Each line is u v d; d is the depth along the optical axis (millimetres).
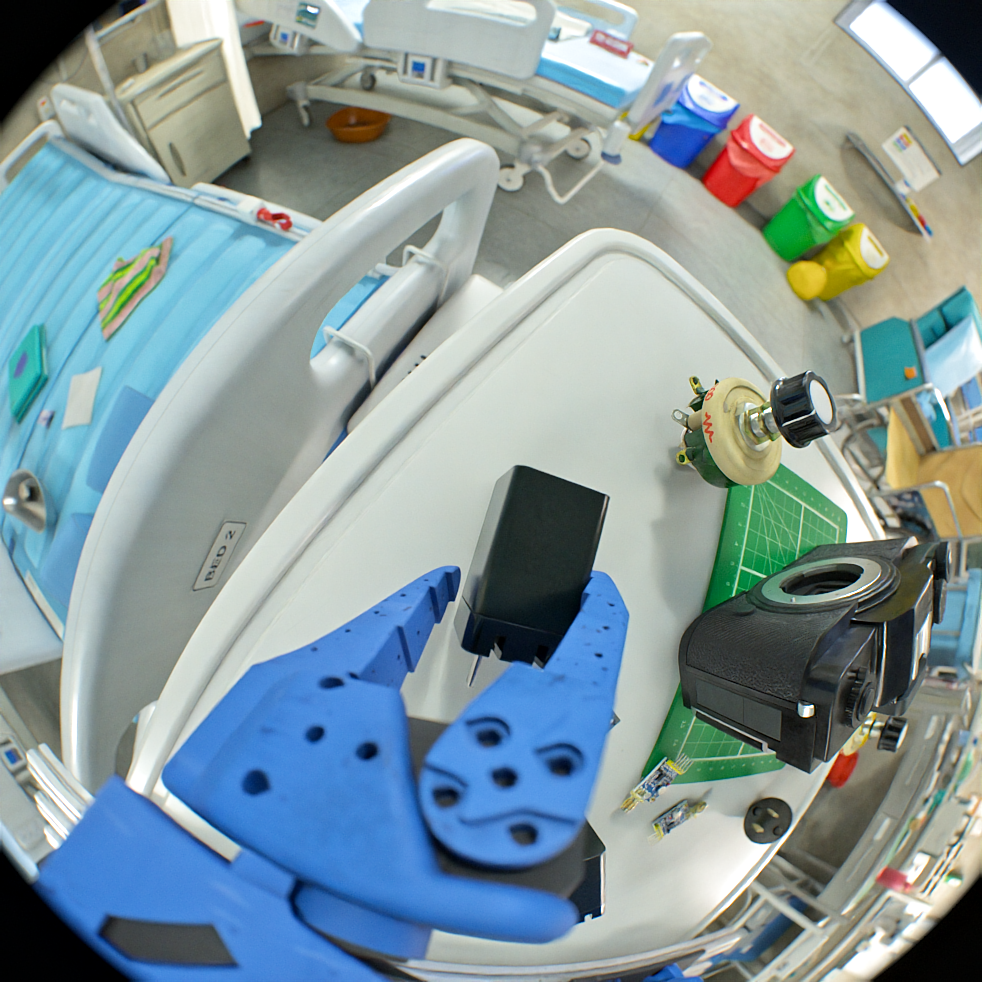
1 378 253
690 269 1449
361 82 1245
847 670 63
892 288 1443
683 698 132
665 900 116
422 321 414
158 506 145
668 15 741
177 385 144
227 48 420
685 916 115
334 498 120
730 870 127
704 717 119
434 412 136
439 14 450
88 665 107
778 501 162
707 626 127
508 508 99
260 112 1091
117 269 330
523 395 142
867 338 1507
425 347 377
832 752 59
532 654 93
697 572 147
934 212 697
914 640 61
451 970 79
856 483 188
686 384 161
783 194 1542
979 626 509
